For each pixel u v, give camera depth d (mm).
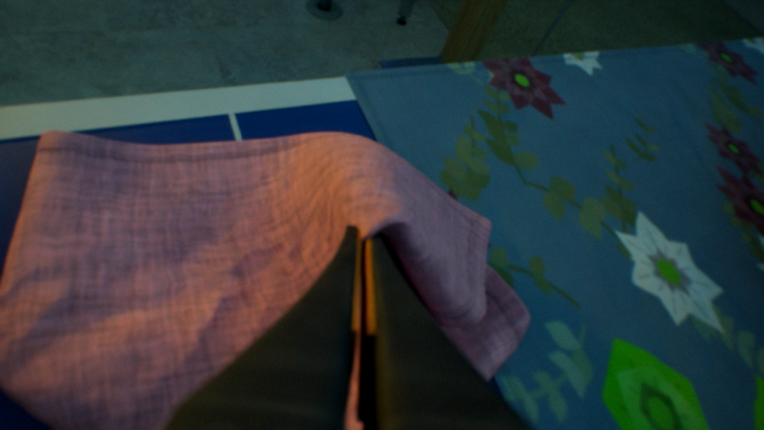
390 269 93
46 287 130
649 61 350
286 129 214
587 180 247
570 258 211
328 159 165
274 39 1406
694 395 185
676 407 180
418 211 139
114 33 1245
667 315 206
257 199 183
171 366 128
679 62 362
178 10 1370
